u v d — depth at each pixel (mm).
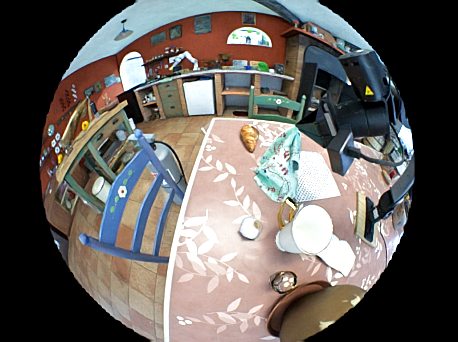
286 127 531
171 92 1877
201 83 1727
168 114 2271
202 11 718
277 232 239
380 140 974
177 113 2259
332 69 960
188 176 1290
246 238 238
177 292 139
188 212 275
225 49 1562
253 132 423
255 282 166
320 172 348
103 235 135
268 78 1959
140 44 1132
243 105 2551
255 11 710
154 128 2103
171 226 920
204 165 376
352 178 317
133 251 217
